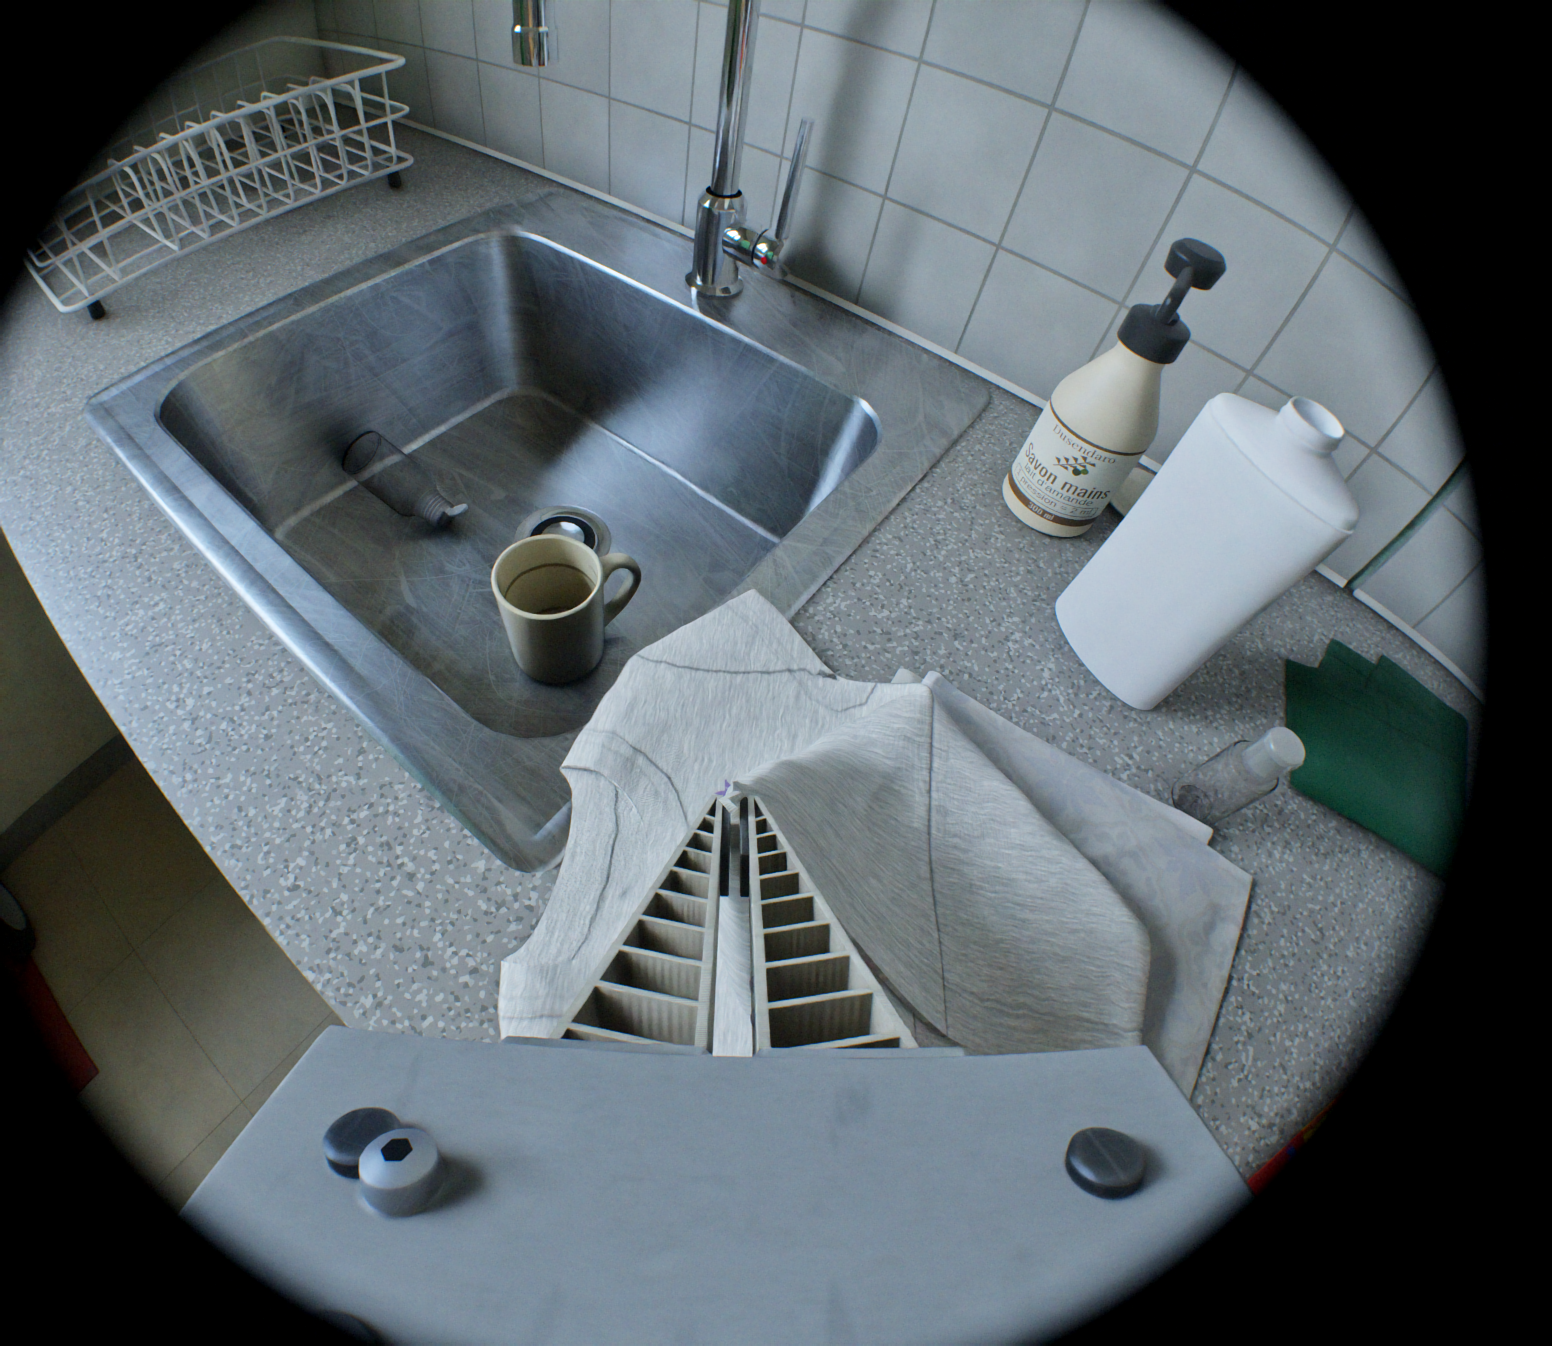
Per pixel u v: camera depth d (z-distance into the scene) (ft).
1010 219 1.513
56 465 1.349
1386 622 1.456
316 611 1.188
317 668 1.119
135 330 1.651
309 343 1.778
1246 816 1.129
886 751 1.030
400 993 0.869
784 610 1.279
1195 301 1.367
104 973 3.226
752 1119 0.171
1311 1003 0.941
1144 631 1.136
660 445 2.252
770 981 0.330
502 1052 0.194
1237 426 0.893
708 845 0.495
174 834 3.718
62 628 1.121
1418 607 1.388
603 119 2.021
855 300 1.914
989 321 1.708
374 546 1.999
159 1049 3.070
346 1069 0.183
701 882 0.429
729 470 2.120
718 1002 0.872
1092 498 1.368
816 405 1.779
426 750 1.057
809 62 1.547
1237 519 0.923
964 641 1.293
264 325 1.673
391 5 2.180
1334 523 0.819
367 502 2.096
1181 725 1.229
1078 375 1.283
